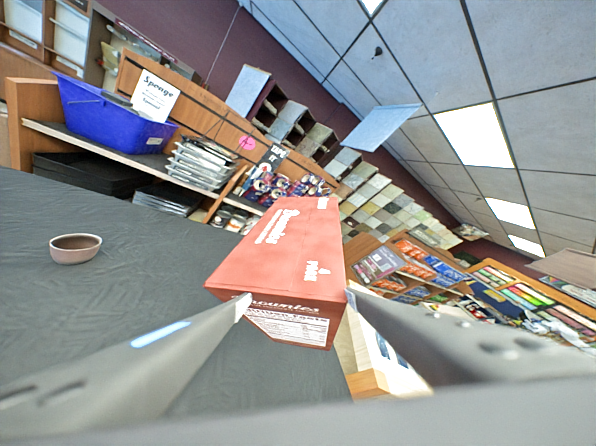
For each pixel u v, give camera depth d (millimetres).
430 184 3750
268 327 179
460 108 1504
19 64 1701
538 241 3272
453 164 2435
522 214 2651
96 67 1922
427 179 3571
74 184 772
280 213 200
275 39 2092
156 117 865
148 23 1853
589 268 2064
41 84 590
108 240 536
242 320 542
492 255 5212
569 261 2251
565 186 1647
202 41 2004
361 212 3552
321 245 136
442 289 2411
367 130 1972
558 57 883
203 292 554
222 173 855
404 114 1667
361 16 1257
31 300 343
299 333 177
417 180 3994
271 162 1162
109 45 1896
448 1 923
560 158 1404
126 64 790
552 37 833
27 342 298
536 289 4132
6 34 1725
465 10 917
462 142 1905
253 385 414
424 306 1701
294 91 2474
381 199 3350
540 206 2182
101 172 898
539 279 4240
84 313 367
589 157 1264
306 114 2226
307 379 492
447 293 2891
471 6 891
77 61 1930
